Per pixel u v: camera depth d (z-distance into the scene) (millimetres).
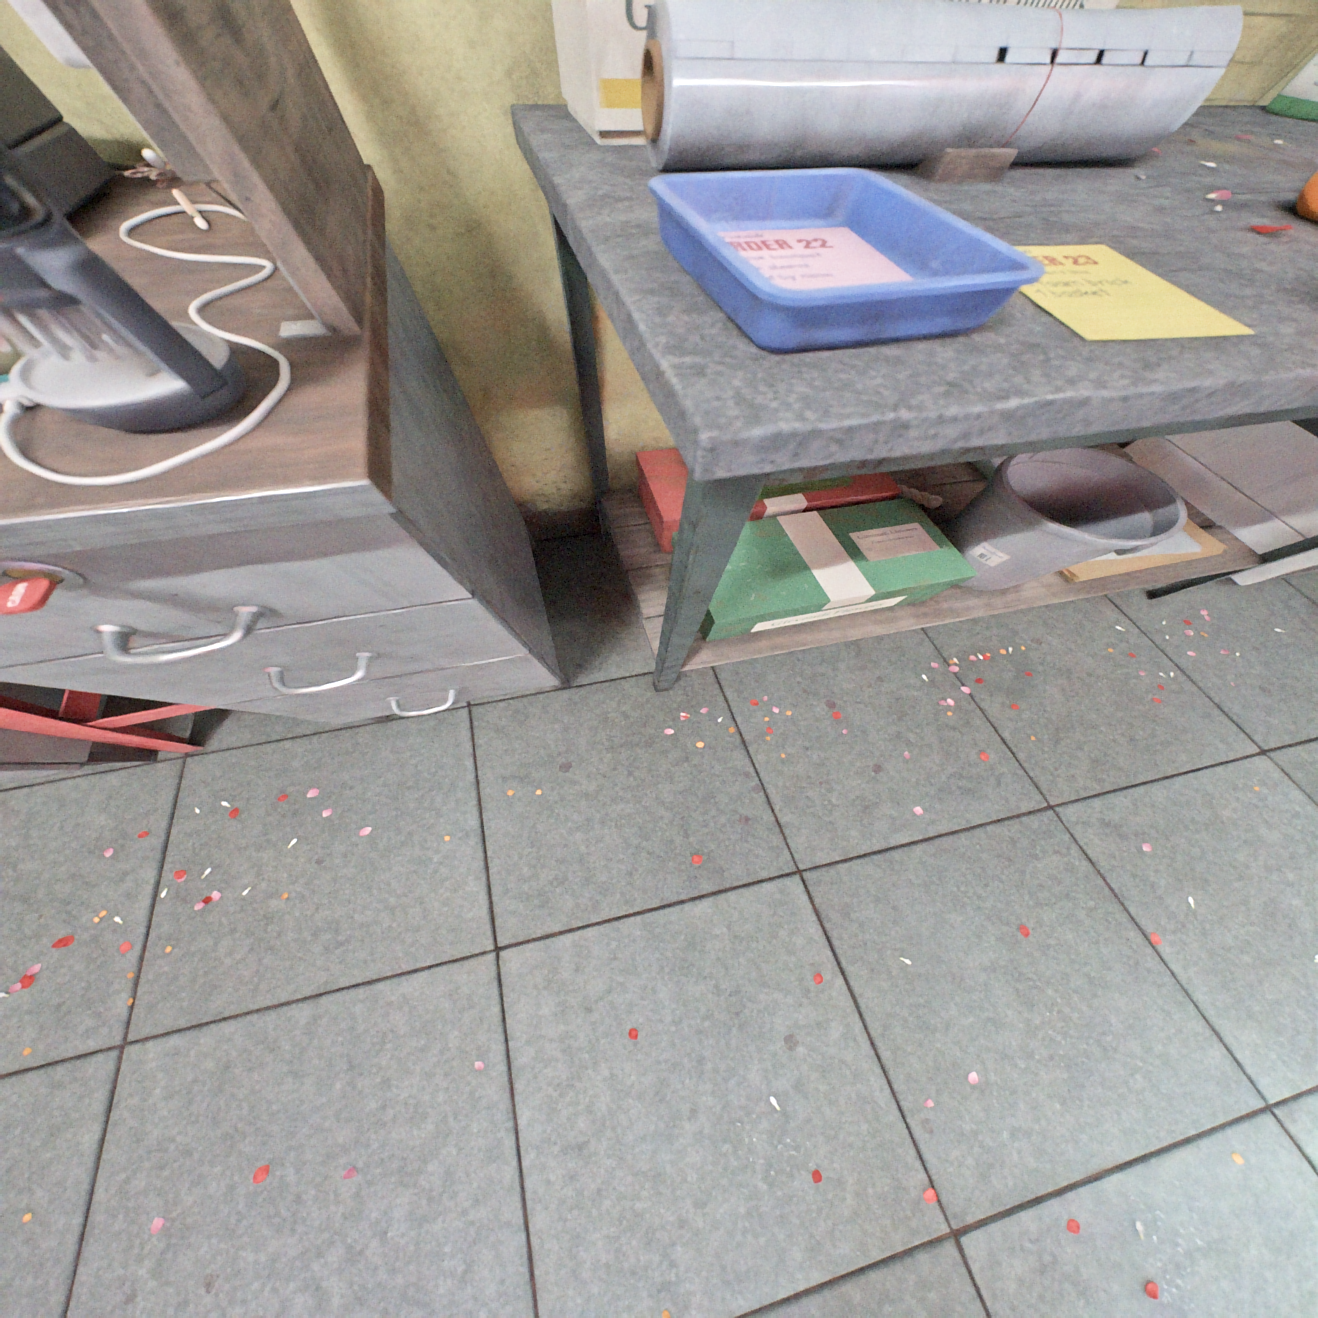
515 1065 616
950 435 189
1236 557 896
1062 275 239
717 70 251
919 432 182
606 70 298
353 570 296
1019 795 829
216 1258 521
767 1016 652
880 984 676
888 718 899
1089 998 676
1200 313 221
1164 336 207
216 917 690
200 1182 551
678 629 472
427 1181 558
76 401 178
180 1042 615
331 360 240
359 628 388
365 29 340
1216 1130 608
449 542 346
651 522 872
